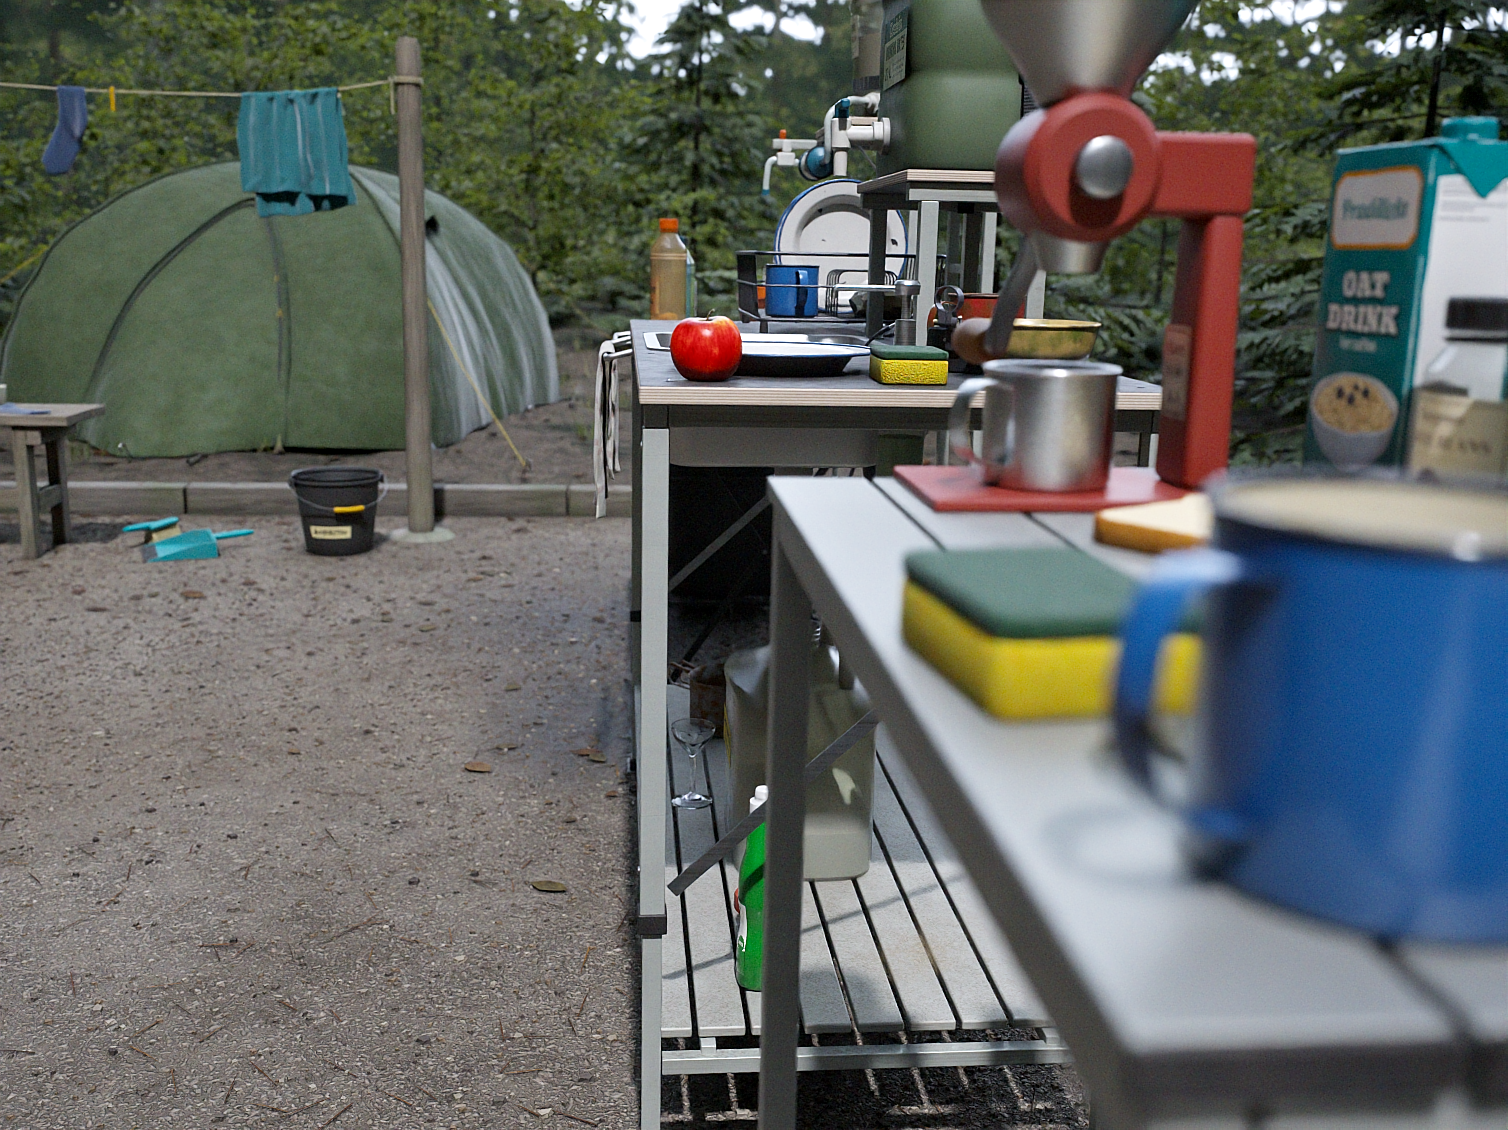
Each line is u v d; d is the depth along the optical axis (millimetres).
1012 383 751
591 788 2608
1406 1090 243
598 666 3376
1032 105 1737
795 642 836
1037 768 366
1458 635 257
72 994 1857
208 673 3257
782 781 854
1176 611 264
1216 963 266
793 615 833
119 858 2262
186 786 2577
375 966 1946
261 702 3058
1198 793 303
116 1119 1595
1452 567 255
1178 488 780
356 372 6545
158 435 6261
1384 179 741
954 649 428
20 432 4291
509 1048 1753
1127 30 698
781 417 1325
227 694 3108
